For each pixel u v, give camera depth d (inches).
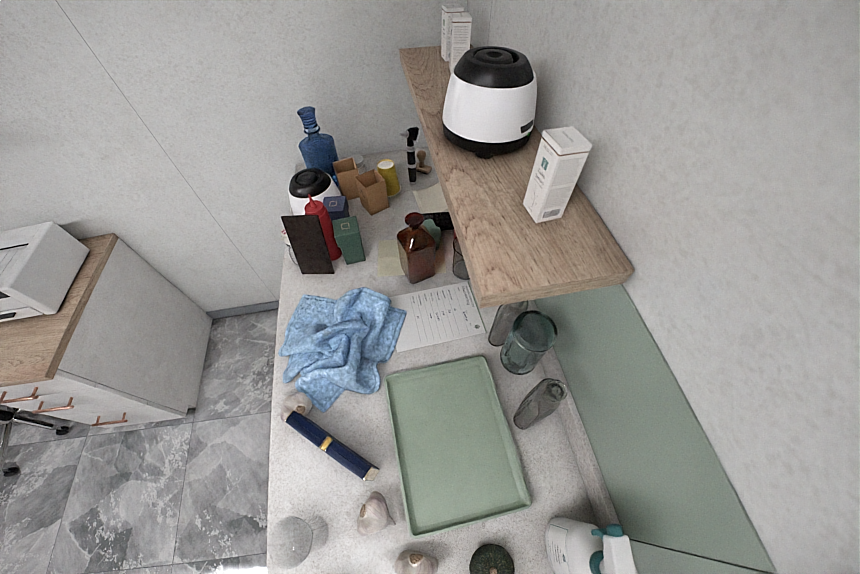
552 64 18.16
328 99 36.32
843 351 7.01
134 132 33.95
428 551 19.39
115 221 43.25
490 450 22.73
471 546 19.54
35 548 43.53
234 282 60.75
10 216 38.18
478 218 16.38
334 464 22.37
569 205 16.99
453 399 24.87
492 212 16.63
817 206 7.17
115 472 50.84
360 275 31.87
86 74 28.02
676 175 11.43
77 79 28.13
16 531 44.63
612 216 15.70
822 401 7.58
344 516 20.50
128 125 33.14
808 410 7.95
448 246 33.94
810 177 7.21
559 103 18.37
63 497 48.06
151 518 47.19
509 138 18.15
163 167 38.43
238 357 63.94
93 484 49.53
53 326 35.43
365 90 36.32
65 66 26.96
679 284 12.19
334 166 36.36
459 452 22.68
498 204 16.98
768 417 9.13
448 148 19.95
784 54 7.16
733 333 10.10
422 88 24.99
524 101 16.89
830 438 7.43
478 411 24.33
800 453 8.22
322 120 38.33
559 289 14.62
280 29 29.30
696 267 11.26
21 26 23.55
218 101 33.61
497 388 25.56
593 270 14.52
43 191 36.66
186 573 43.26
